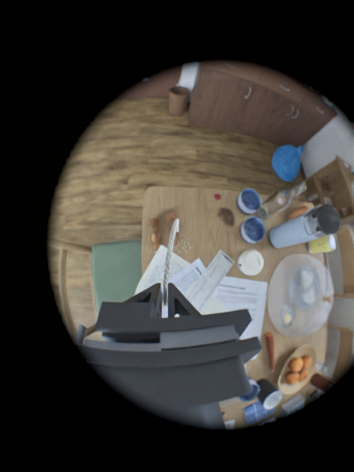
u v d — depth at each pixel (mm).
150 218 421
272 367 450
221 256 472
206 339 66
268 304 493
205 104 1050
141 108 1184
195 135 1325
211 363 58
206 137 1361
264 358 461
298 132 1364
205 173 1285
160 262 411
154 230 402
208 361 55
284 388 447
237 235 502
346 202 1164
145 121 1178
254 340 67
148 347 60
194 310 102
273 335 486
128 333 58
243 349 62
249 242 475
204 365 56
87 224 902
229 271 473
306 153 1599
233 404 393
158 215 425
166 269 108
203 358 56
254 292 488
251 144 1537
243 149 1482
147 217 419
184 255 437
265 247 530
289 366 464
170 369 51
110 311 61
